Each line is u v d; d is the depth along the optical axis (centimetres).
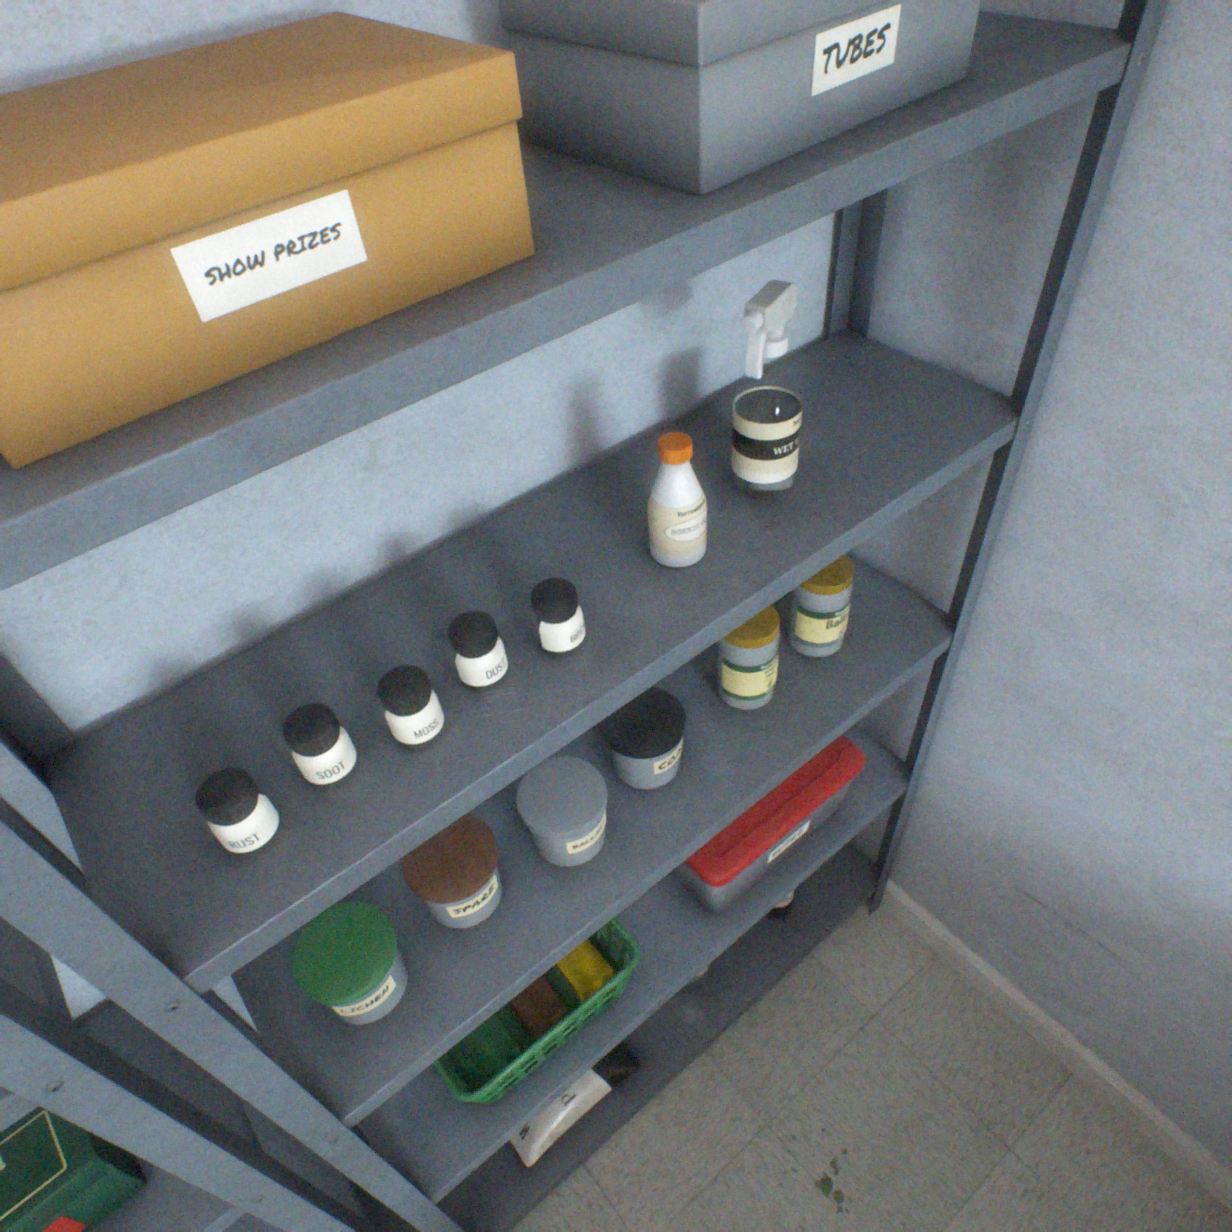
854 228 104.2
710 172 55.1
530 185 59.5
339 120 40.3
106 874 65.8
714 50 50.0
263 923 61.9
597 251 51.0
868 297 108.7
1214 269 79.5
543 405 90.6
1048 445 102.1
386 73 43.0
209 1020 63.2
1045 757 128.7
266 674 78.9
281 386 43.0
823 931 171.7
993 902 158.0
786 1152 158.0
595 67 56.5
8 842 44.9
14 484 38.8
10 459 39.2
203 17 55.3
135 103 43.0
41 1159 75.9
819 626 117.0
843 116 60.7
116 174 35.9
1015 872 148.4
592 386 93.5
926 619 125.2
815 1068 167.3
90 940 51.9
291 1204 87.5
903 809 156.8
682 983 130.7
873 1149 157.2
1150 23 70.6
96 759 73.7
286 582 82.3
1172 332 85.1
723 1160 157.9
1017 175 89.2
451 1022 91.1
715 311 99.2
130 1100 62.5
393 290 46.8
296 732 65.9
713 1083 167.0
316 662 79.5
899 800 161.0
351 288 45.2
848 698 116.5
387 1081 87.6
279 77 44.3
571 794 98.9
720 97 52.5
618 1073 152.5
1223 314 80.8
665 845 103.5
